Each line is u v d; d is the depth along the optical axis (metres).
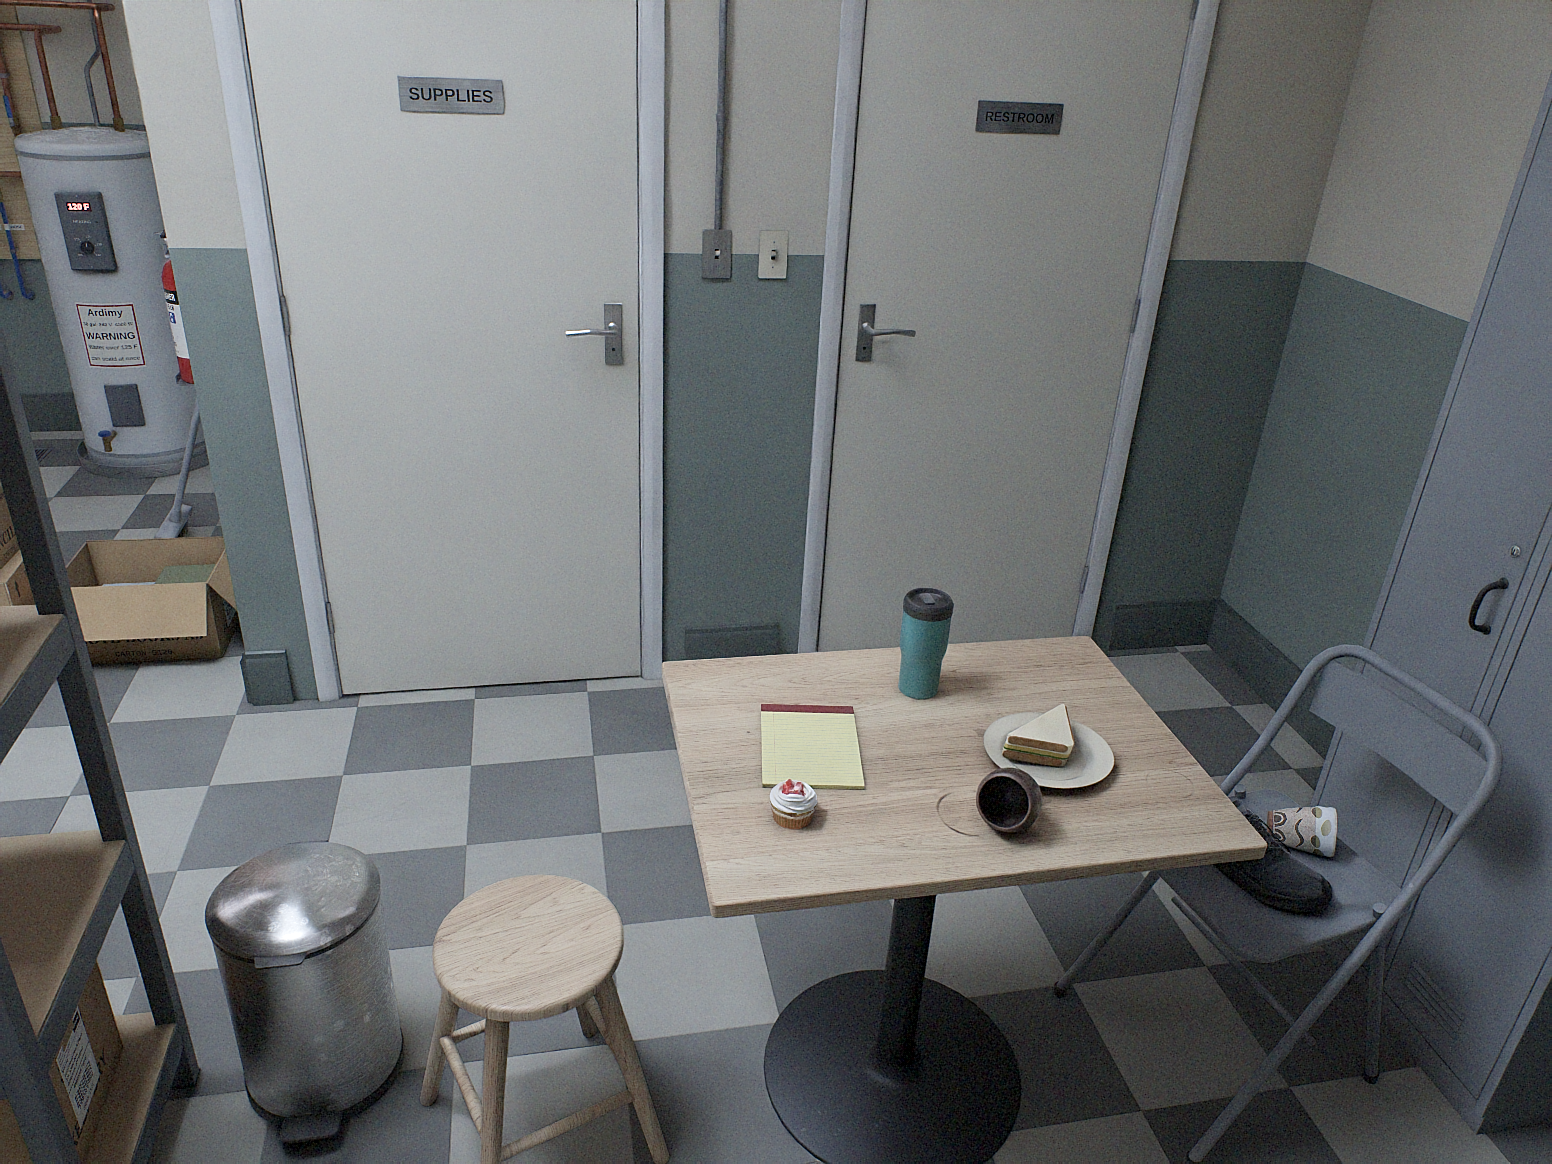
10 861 1.713
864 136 2.731
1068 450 3.246
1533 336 1.872
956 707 1.902
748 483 3.088
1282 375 3.250
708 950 2.385
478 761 2.911
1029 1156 1.998
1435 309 2.684
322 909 1.840
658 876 2.573
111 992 2.201
